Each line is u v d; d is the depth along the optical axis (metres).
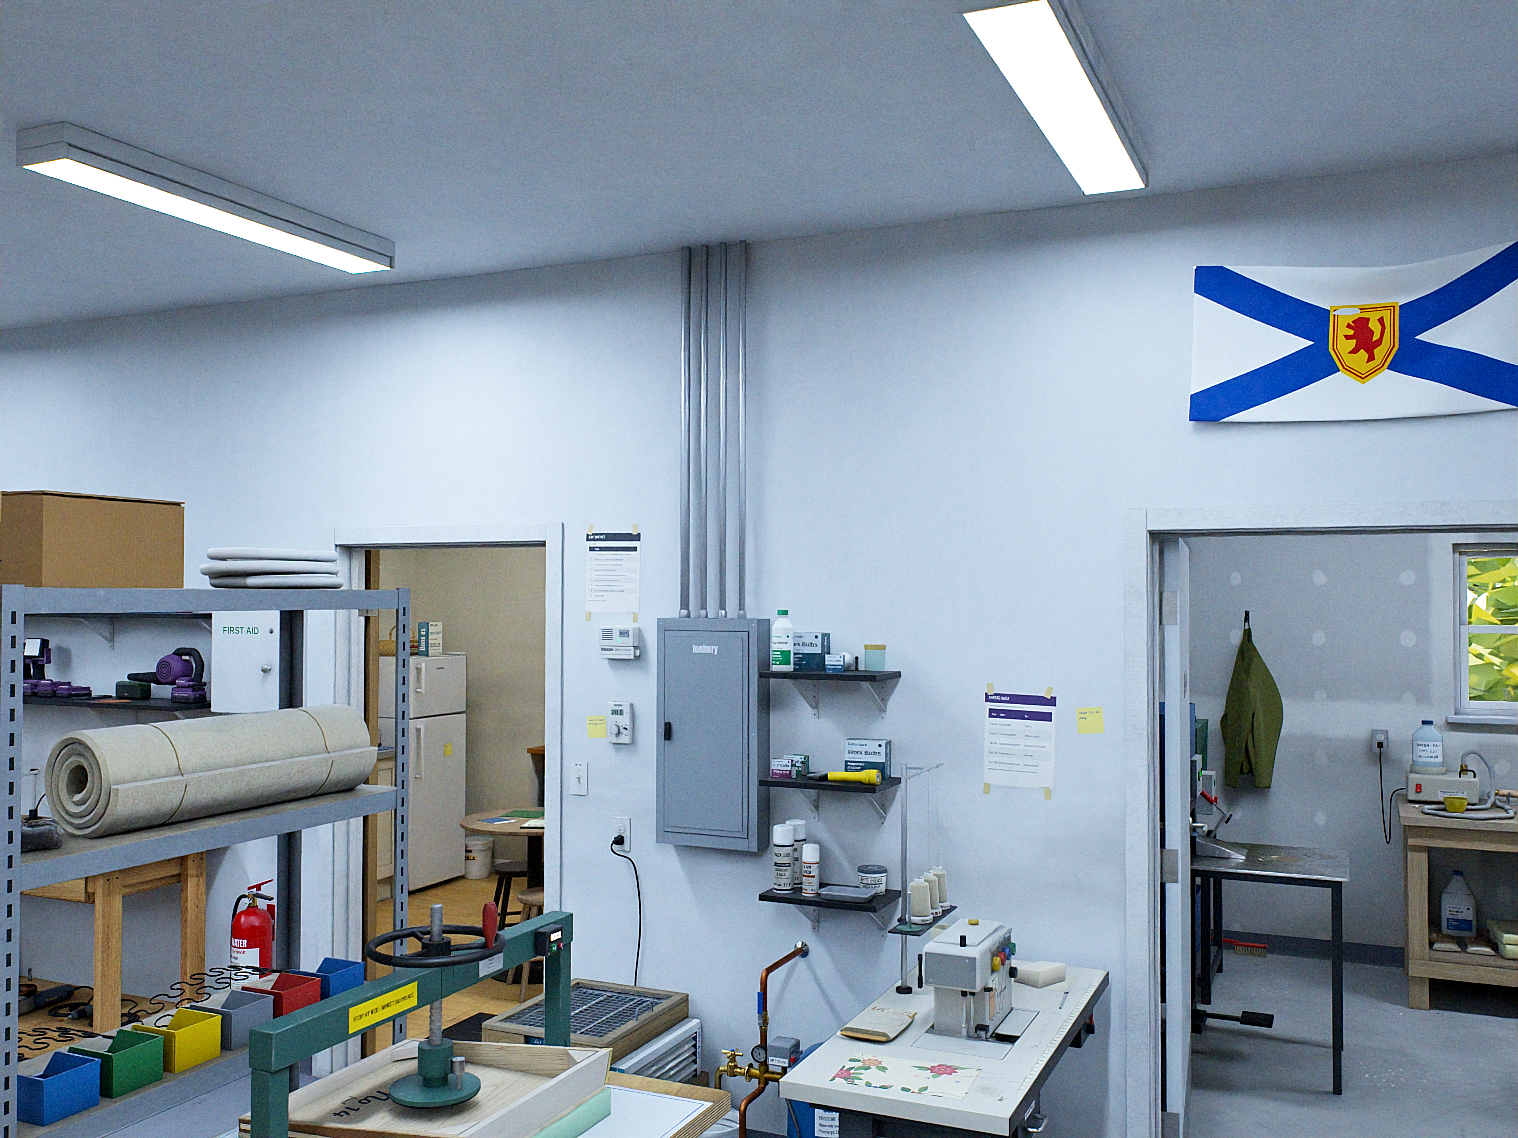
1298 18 2.700
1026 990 3.652
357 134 3.393
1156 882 3.918
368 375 5.072
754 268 4.417
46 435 5.792
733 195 3.904
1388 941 6.657
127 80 3.039
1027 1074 3.010
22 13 2.690
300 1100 2.394
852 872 4.231
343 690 5.138
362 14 2.691
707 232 4.302
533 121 3.297
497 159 3.585
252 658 5.082
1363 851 6.712
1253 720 6.828
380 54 2.890
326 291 5.153
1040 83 2.810
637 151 3.518
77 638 5.686
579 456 4.679
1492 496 3.521
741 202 3.973
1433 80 3.022
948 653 4.118
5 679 2.082
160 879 5.164
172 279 4.962
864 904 3.971
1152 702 3.914
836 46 2.842
